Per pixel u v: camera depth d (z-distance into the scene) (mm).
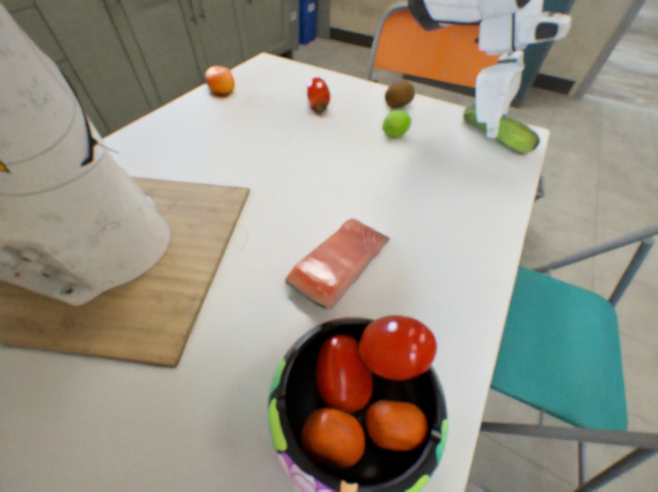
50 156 277
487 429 678
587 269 1359
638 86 2495
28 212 304
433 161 582
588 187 1703
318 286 374
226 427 306
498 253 449
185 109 678
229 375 337
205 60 1899
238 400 321
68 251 334
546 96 2353
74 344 344
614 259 1397
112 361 343
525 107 2241
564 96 2360
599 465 917
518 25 490
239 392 326
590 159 1865
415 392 313
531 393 619
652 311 1238
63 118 276
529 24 485
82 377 332
